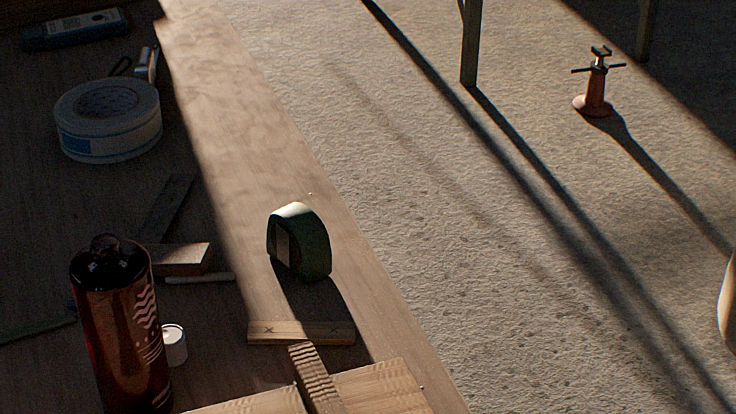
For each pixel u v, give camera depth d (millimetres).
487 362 1947
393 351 880
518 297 2086
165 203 1042
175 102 1213
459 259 2183
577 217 2292
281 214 925
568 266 2159
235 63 1285
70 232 1022
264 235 1007
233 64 1283
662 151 2509
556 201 2340
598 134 2568
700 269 2146
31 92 1253
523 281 2124
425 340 889
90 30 1341
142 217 1036
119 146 1102
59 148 1145
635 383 1892
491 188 2382
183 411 834
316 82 2787
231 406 778
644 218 2288
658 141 2546
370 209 2326
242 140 1141
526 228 2263
